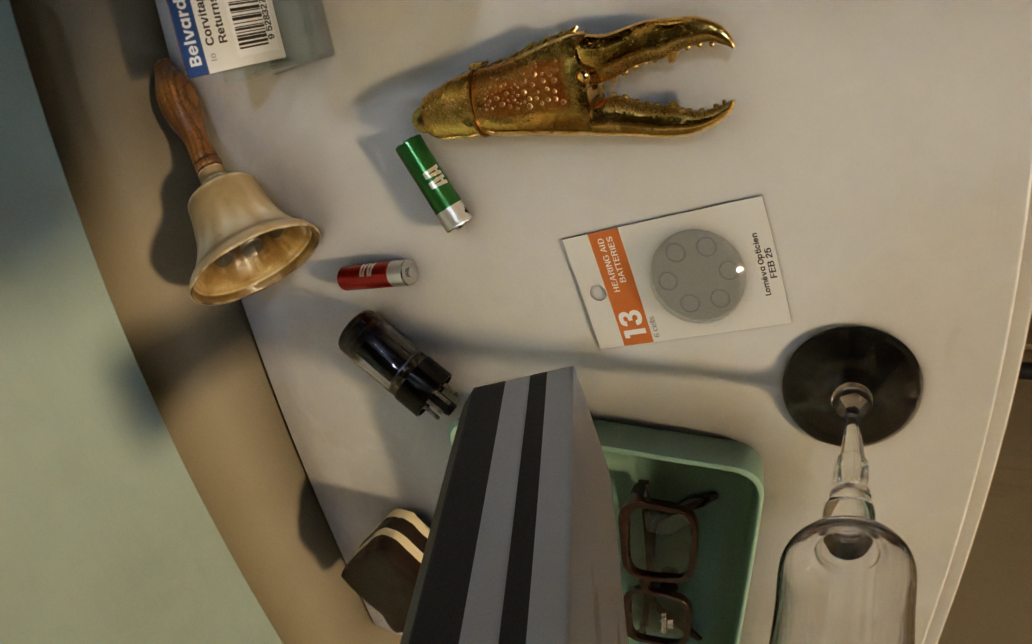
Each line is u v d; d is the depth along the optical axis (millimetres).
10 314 271
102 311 318
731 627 342
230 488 428
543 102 241
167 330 380
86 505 309
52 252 290
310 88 319
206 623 380
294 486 486
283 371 441
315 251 371
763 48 215
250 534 444
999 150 189
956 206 205
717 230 254
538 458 58
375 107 306
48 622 284
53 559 290
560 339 317
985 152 192
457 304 337
